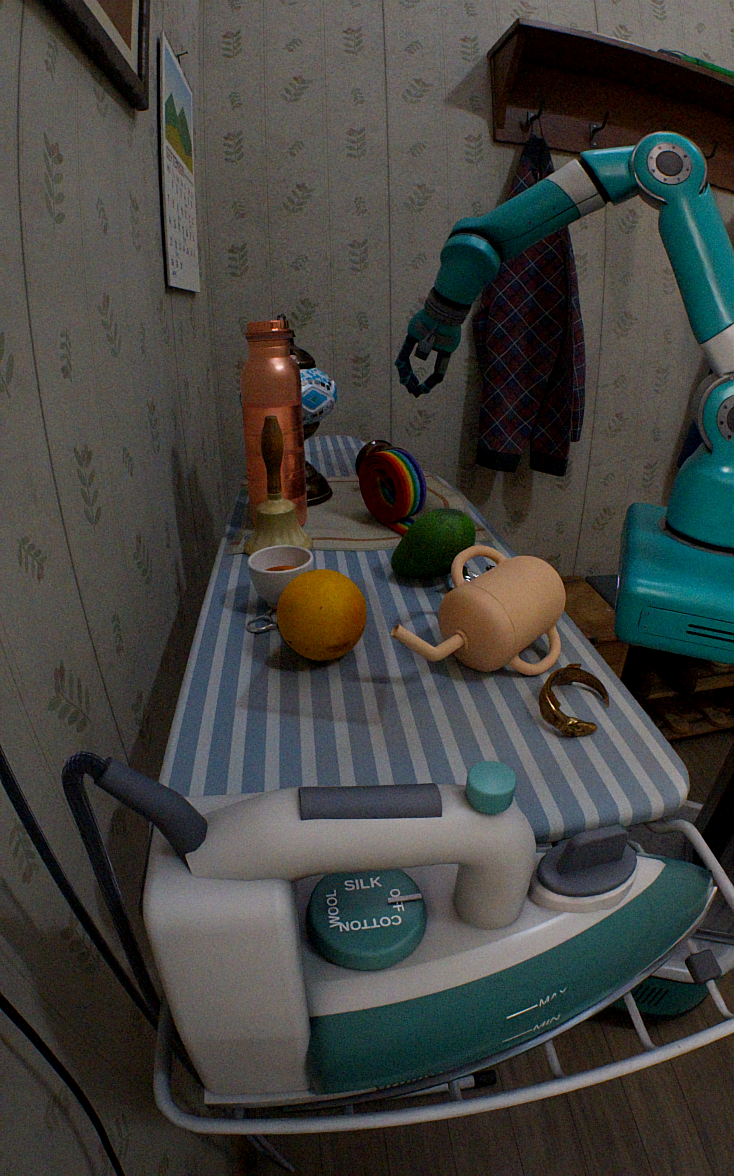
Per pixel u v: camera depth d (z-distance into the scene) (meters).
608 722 0.390
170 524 0.792
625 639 0.563
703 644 0.521
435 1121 0.711
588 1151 0.616
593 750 0.366
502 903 0.187
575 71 0.924
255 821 0.165
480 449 1.299
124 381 0.578
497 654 0.420
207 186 1.040
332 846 0.161
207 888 0.158
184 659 0.833
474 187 1.080
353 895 0.203
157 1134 0.384
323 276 1.158
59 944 0.320
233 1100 0.172
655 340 1.264
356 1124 0.172
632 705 0.405
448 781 0.350
